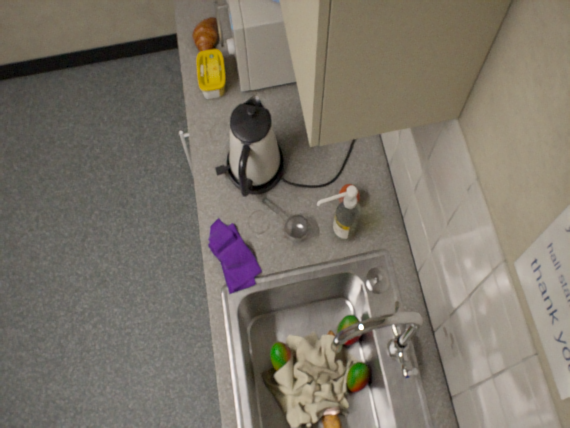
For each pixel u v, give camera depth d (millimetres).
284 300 1568
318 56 825
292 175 1606
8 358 2303
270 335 1598
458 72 939
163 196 2590
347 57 839
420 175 1340
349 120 993
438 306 1357
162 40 2850
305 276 1486
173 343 2327
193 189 2605
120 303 2393
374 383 1494
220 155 1631
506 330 992
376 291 1464
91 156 2672
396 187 1570
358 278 1491
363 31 797
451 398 1387
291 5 1001
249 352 1571
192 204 2575
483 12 819
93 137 2713
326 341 1538
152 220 2543
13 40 2645
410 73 911
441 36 846
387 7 765
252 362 1567
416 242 1458
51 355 2308
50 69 2851
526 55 798
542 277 845
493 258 1000
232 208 1565
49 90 2820
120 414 2218
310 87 922
